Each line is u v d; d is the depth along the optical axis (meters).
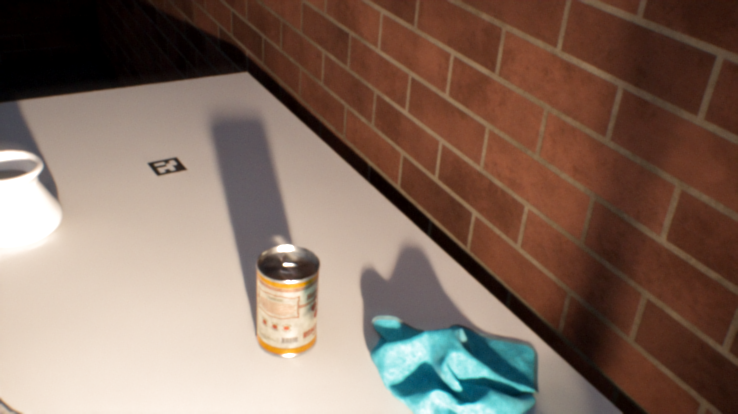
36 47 3.563
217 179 1.273
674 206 0.826
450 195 1.207
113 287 1.011
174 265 1.061
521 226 1.063
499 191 1.092
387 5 1.268
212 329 0.951
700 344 0.831
